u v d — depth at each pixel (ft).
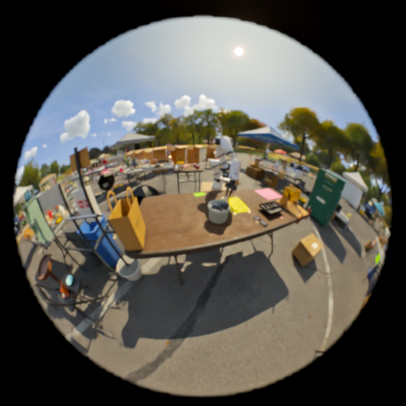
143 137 25.203
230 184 3.092
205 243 2.112
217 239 2.207
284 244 4.762
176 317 2.229
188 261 4.198
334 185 4.176
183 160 17.769
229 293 3.028
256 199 3.802
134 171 7.599
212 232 2.379
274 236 5.335
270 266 3.801
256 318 2.054
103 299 1.953
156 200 3.514
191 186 11.021
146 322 1.852
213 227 2.517
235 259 4.291
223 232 2.383
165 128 119.179
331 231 4.931
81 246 2.387
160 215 2.829
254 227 2.517
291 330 1.132
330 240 4.202
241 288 3.153
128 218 1.451
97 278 2.580
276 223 2.629
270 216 2.909
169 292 2.990
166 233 2.291
